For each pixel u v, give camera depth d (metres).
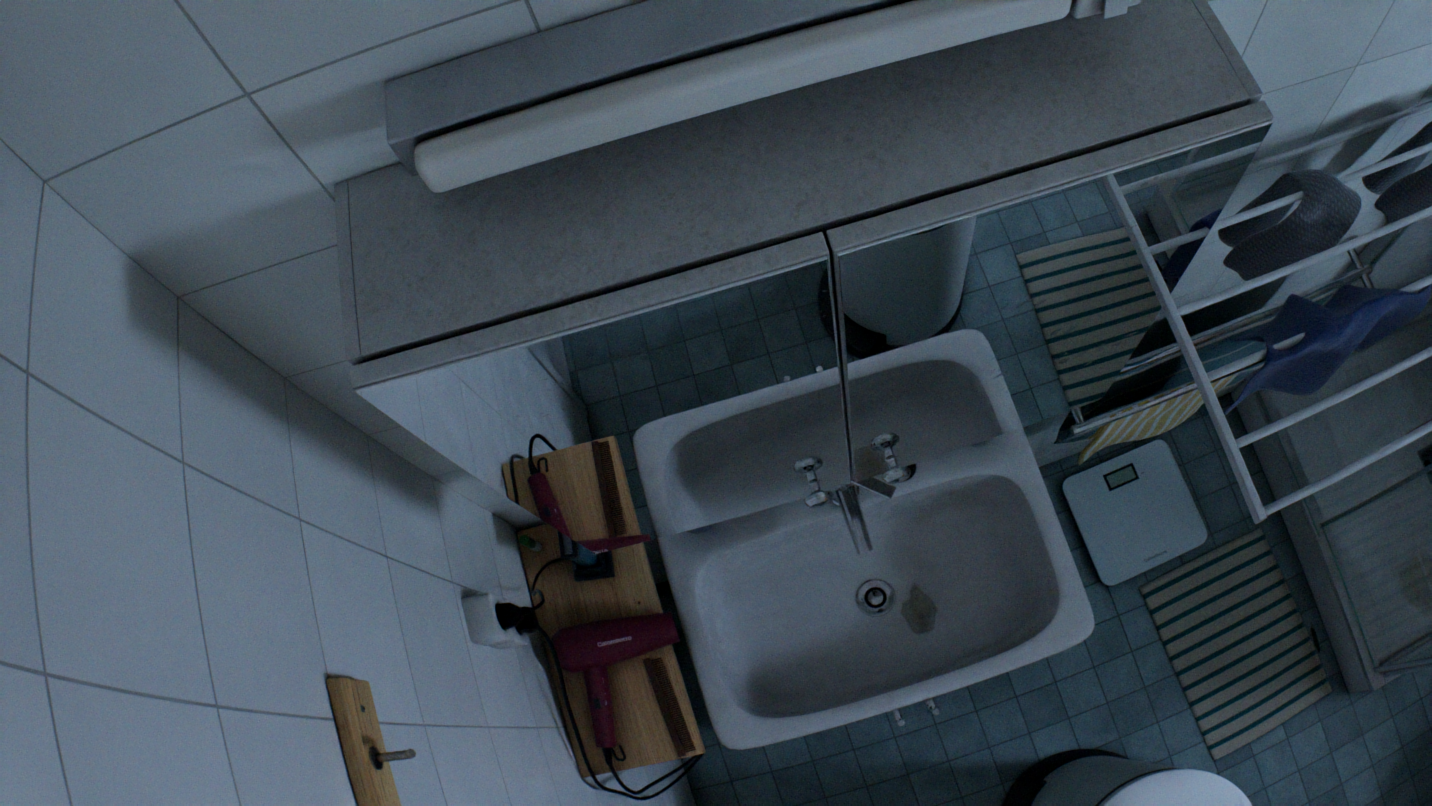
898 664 1.547
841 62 0.620
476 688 1.092
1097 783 1.608
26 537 0.409
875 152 0.666
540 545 1.510
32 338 0.482
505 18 0.595
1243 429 2.434
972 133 0.671
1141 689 2.126
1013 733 2.092
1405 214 1.180
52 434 0.475
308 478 0.867
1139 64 0.696
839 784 2.044
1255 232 1.193
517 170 0.667
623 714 1.382
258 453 0.778
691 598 1.487
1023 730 2.094
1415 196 1.144
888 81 0.693
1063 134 0.669
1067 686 2.142
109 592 0.477
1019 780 2.026
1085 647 2.188
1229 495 2.351
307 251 0.725
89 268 0.578
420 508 1.152
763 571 1.629
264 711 0.609
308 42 0.547
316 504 0.864
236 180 0.624
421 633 0.999
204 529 0.637
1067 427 1.864
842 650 1.567
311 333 0.832
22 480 0.425
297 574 0.768
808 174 0.659
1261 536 2.288
